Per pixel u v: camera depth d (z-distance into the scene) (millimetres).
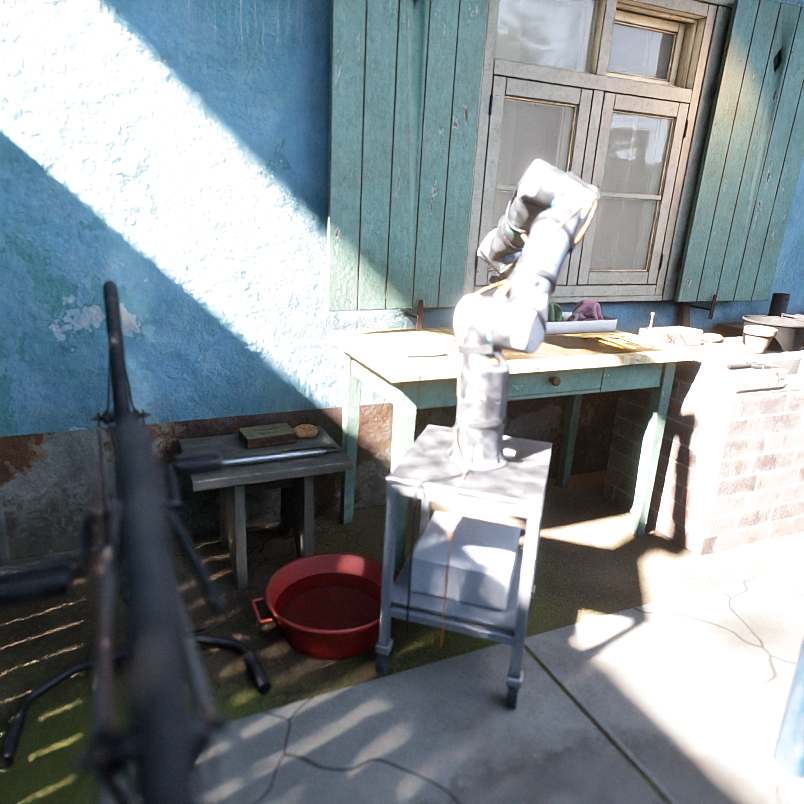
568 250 1555
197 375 2132
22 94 1724
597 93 2429
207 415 2187
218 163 1969
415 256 2230
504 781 1388
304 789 1344
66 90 1760
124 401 1332
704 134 2699
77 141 1803
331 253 2075
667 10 2470
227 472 1892
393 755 1435
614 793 1378
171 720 397
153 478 520
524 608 1501
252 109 1965
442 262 2289
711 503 2296
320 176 2109
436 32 2034
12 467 1979
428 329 2393
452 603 1622
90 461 2070
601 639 1861
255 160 2011
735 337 2833
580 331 2471
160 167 1906
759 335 2457
